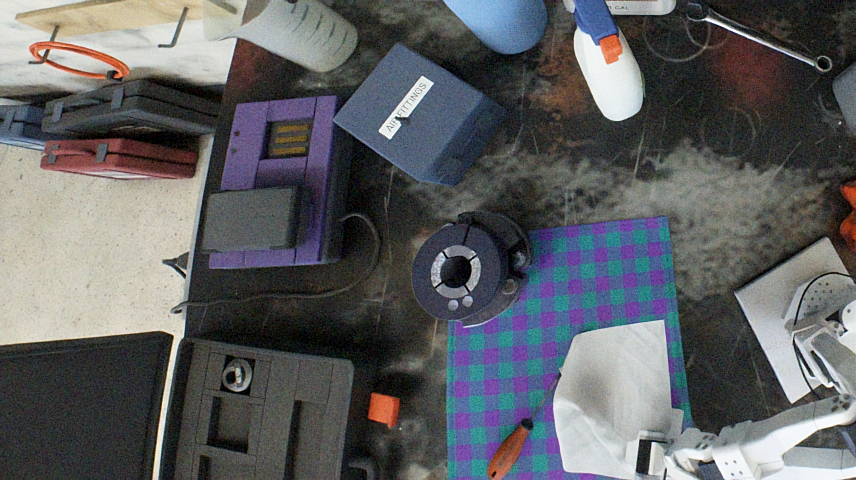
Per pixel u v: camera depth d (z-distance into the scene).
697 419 0.493
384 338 0.495
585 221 0.562
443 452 0.459
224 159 0.548
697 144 0.608
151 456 0.374
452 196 0.559
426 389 0.480
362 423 0.448
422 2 0.652
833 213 0.589
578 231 0.556
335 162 0.527
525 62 0.631
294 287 0.504
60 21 0.808
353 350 0.473
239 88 0.583
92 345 0.344
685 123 0.618
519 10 0.547
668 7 0.646
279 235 0.438
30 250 1.158
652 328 0.522
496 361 0.497
